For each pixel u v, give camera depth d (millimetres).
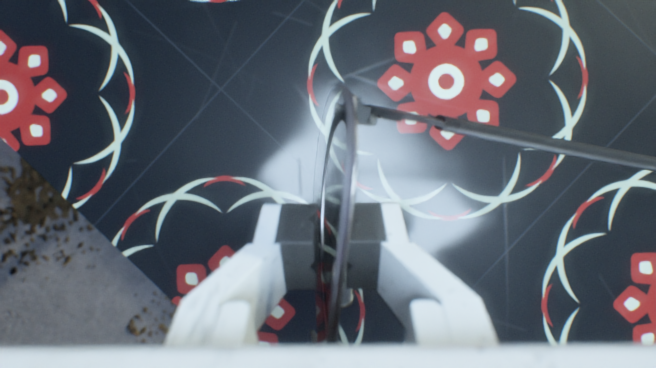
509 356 53
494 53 256
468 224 257
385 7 258
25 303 1067
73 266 1064
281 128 259
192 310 69
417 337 64
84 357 55
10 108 263
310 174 259
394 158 258
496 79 256
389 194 258
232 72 260
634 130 254
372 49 258
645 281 255
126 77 261
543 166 256
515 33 256
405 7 257
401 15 257
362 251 87
